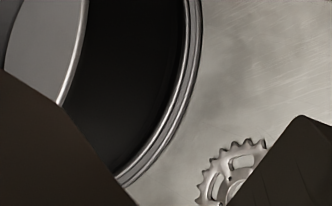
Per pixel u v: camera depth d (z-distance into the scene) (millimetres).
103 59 328
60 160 72
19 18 498
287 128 144
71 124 82
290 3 321
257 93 328
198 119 355
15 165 68
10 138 74
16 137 74
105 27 327
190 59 366
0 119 78
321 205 121
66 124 82
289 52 317
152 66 354
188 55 368
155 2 357
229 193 327
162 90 363
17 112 81
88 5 314
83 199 67
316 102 301
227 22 351
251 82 332
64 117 84
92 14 320
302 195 126
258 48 332
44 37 465
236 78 340
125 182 386
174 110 369
